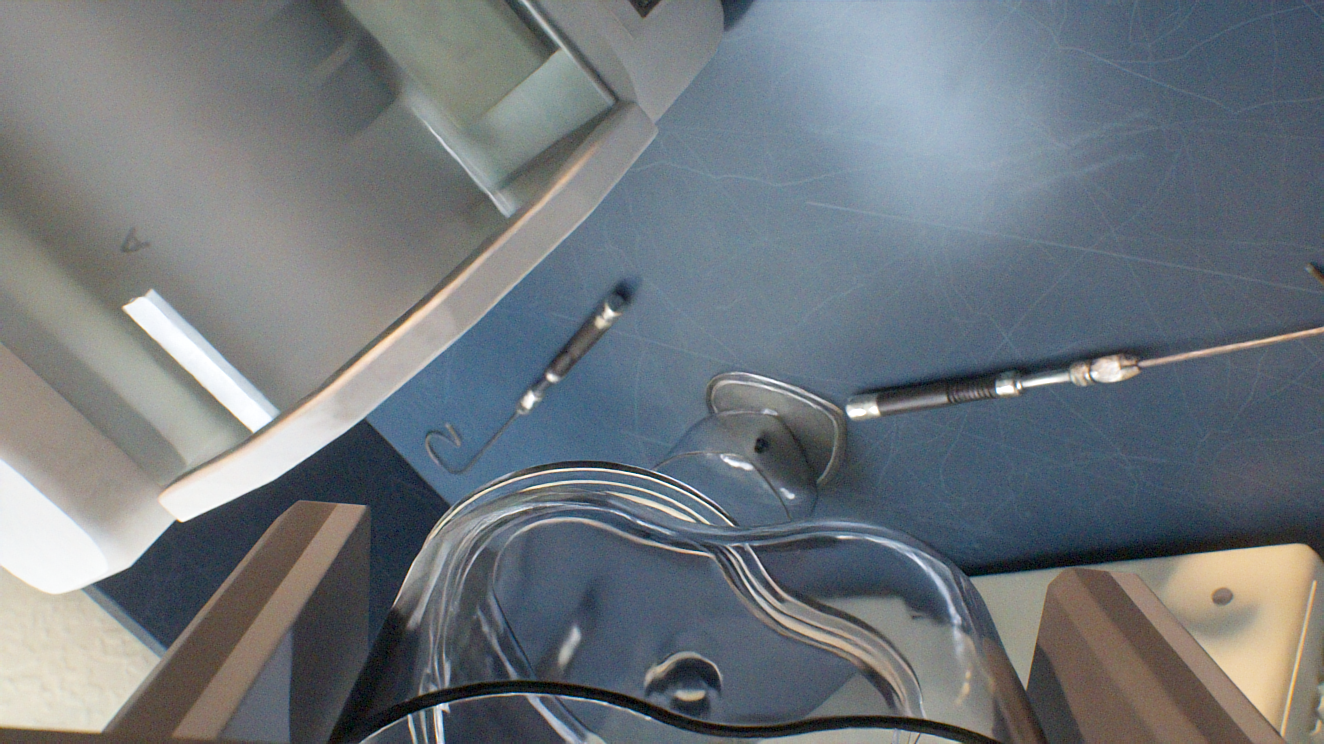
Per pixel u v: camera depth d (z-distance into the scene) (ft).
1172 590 1.498
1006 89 1.281
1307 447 1.401
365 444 2.337
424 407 2.227
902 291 1.523
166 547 2.078
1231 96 1.180
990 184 1.364
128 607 2.023
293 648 0.355
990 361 1.532
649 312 1.770
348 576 0.417
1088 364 1.440
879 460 1.748
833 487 1.836
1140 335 1.404
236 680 0.319
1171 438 1.481
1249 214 1.249
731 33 1.392
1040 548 1.713
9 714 1.949
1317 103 1.149
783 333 1.670
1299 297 1.284
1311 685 1.350
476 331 1.998
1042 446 1.586
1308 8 1.100
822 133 1.424
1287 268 1.269
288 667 0.351
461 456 2.279
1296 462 1.421
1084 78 1.234
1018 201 1.362
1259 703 1.311
